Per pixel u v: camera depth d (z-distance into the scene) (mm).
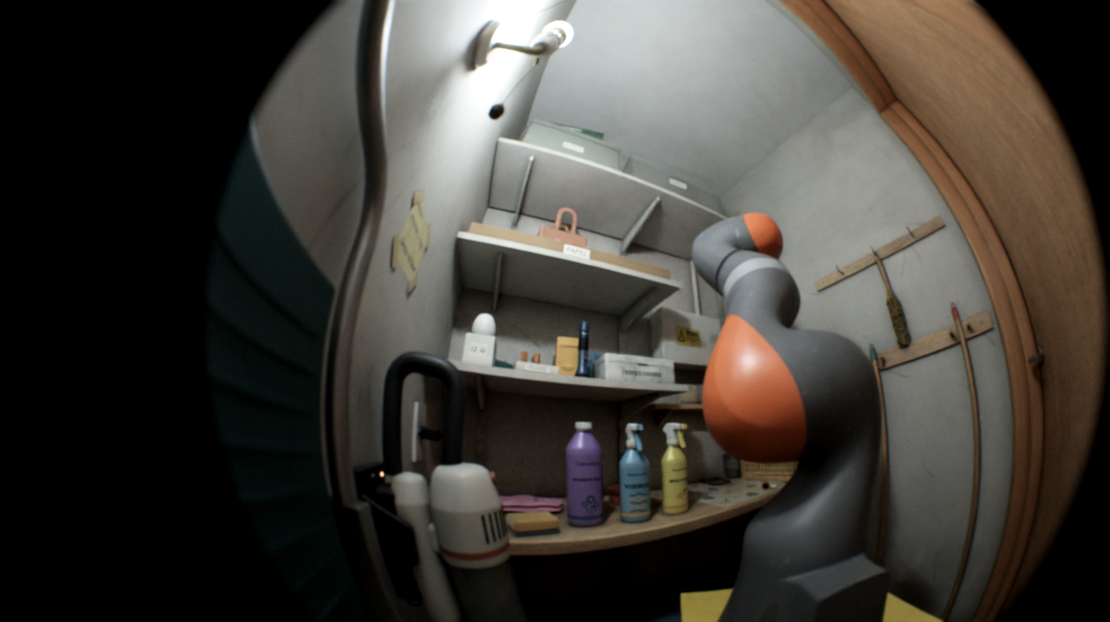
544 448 809
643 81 1018
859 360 281
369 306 218
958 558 290
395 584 141
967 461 429
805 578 189
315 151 60
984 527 260
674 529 523
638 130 1295
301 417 58
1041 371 203
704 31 758
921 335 682
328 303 95
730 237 591
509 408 795
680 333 1106
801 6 397
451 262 602
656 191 960
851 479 238
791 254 1250
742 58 871
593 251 799
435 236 425
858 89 770
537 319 935
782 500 292
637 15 687
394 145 172
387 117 133
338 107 60
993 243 377
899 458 664
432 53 137
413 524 184
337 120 68
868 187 884
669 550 874
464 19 140
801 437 264
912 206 711
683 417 1104
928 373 640
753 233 580
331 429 96
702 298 1372
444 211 437
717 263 547
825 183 1083
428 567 169
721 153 1440
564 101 1081
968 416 472
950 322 584
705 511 612
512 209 977
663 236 1210
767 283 418
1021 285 284
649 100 1122
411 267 336
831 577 171
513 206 963
